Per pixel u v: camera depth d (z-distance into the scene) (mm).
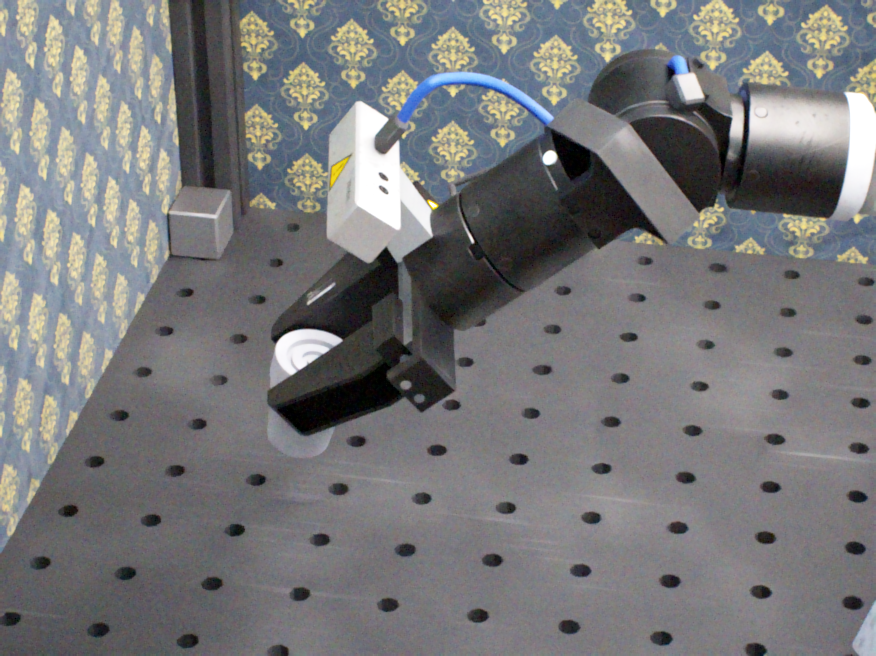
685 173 980
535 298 1518
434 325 1022
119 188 1438
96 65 1368
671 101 975
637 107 975
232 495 1329
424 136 1568
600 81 1021
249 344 1469
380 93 1557
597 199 988
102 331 1432
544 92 1532
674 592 1251
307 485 1337
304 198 1614
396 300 1030
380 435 1381
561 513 1313
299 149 1593
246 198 1612
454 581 1260
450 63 1534
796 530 1299
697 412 1402
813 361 1451
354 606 1241
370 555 1280
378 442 1375
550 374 1438
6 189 1234
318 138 1586
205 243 1556
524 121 1547
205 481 1341
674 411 1403
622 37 1500
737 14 1475
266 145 1597
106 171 1408
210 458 1361
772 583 1258
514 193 1008
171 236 1558
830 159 986
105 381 1433
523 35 1513
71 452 1366
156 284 1534
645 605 1242
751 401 1412
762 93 995
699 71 1007
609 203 989
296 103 1574
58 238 1329
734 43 1487
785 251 1563
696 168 978
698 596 1248
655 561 1275
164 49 1509
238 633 1222
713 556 1279
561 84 1527
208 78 1531
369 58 1544
